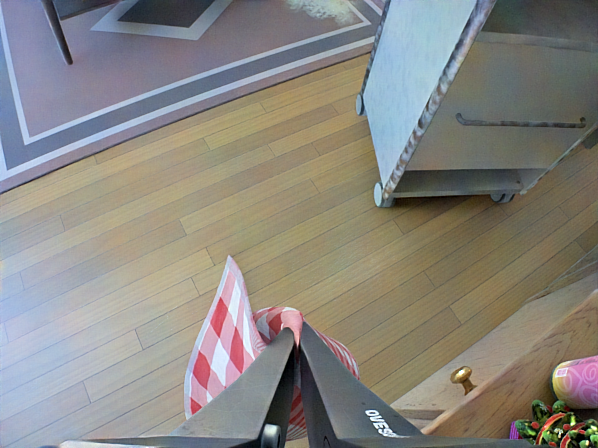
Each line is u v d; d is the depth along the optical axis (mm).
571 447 297
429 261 1029
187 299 930
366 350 910
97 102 1179
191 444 51
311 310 944
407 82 810
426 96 723
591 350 423
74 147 1096
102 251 966
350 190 1110
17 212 993
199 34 1358
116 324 888
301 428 249
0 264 924
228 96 1229
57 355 842
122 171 1078
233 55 1318
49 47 1282
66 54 1208
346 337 921
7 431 756
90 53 1278
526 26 564
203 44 1334
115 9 1398
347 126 1218
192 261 975
